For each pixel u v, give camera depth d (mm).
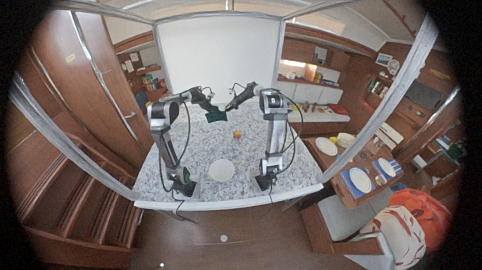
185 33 733
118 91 573
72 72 367
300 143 794
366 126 302
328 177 514
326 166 674
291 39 1380
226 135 857
